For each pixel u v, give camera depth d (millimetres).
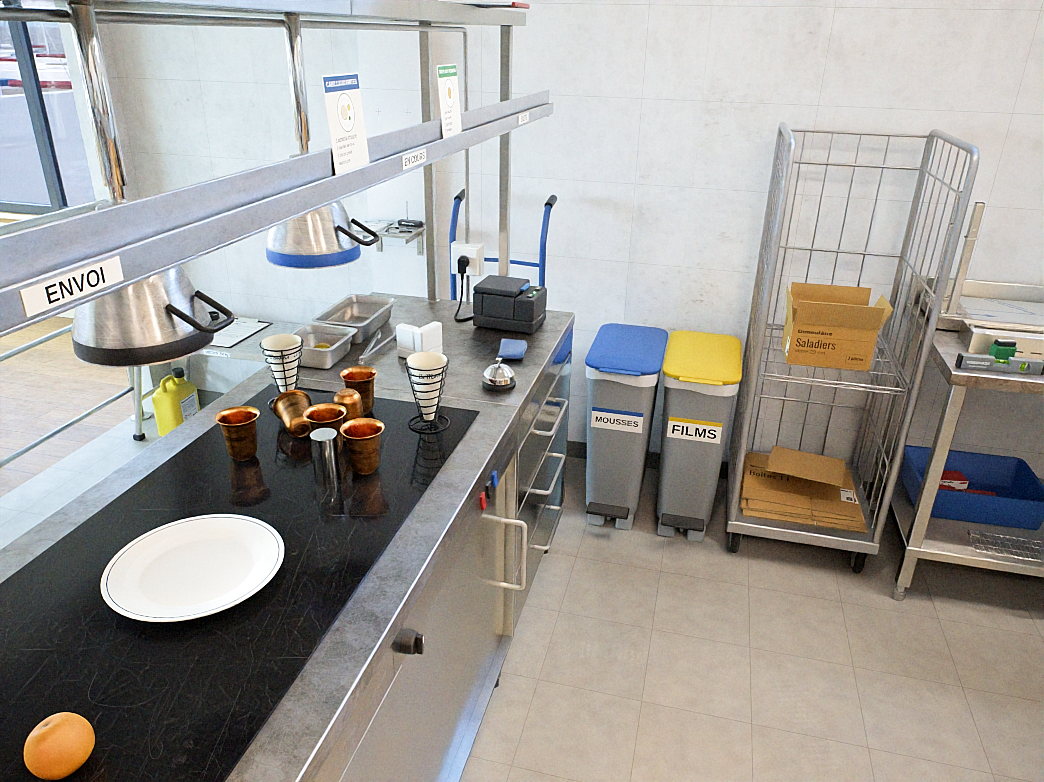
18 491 3072
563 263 3070
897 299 2813
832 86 2589
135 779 893
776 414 3106
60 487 3104
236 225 800
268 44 3004
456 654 1647
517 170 2964
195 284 3542
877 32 2495
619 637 2396
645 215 2914
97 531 1328
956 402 2265
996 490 2804
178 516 1374
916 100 2545
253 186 843
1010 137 2522
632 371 2592
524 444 1949
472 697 1841
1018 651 2377
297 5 1025
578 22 2701
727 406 2587
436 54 2863
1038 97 2459
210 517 1337
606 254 3012
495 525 1856
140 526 1344
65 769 871
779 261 2862
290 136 3136
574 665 2286
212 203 778
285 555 1279
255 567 1236
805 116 2645
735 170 2771
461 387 1911
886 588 2639
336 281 3355
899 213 2696
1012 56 2433
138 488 1454
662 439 2719
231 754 927
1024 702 2193
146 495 1433
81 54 901
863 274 2807
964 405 2909
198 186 754
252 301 3503
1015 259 2665
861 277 2813
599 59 2732
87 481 3149
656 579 2657
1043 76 2434
